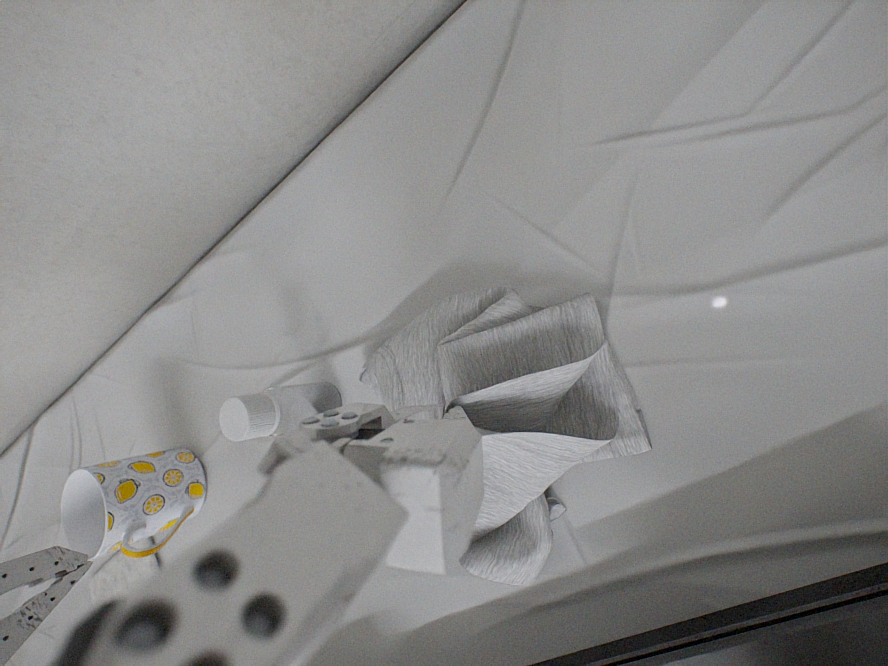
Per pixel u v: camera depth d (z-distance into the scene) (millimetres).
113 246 339
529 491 224
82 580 483
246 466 364
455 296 251
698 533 211
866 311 185
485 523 231
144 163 285
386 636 293
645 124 227
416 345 245
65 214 293
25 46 201
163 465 360
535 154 256
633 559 223
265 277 354
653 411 222
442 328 244
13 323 365
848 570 185
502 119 264
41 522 533
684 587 212
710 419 210
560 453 213
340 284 322
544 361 234
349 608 308
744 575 201
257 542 62
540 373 207
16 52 202
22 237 294
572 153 245
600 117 239
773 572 196
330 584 63
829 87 193
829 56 194
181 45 231
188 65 242
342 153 311
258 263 354
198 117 273
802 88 198
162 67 237
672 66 223
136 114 254
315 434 129
